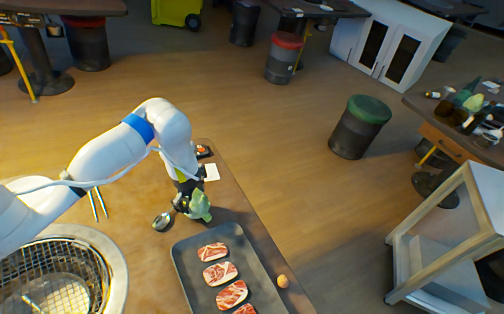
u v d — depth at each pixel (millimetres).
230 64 3158
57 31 1936
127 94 2409
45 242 738
